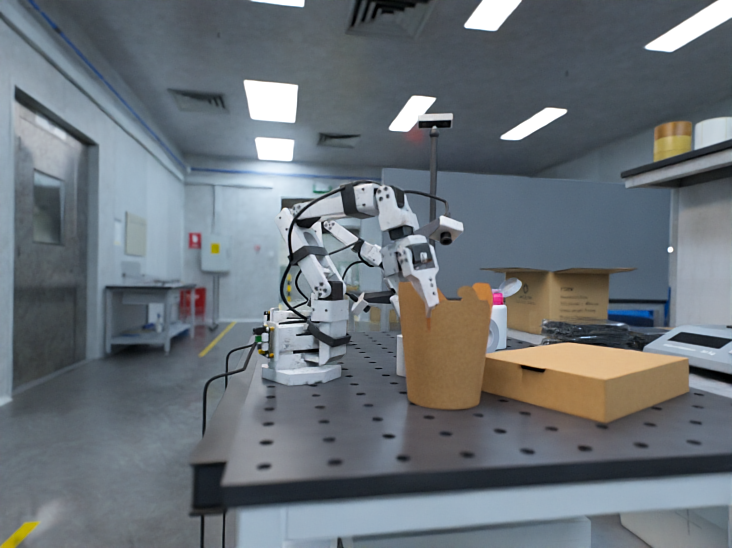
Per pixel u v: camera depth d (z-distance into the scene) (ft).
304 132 23.022
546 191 8.851
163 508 5.730
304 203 2.073
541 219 8.838
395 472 1.117
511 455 1.238
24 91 10.969
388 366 2.424
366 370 2.312
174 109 20.151
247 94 18.188
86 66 14.336
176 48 14.686
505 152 26.055
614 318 14.281
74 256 14.430
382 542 2.152
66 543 4.980
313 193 29.215
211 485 1.211
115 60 15.618
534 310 5.420
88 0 12.217
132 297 16.376
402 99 18.519
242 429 1.406
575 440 1.364
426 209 8.371
